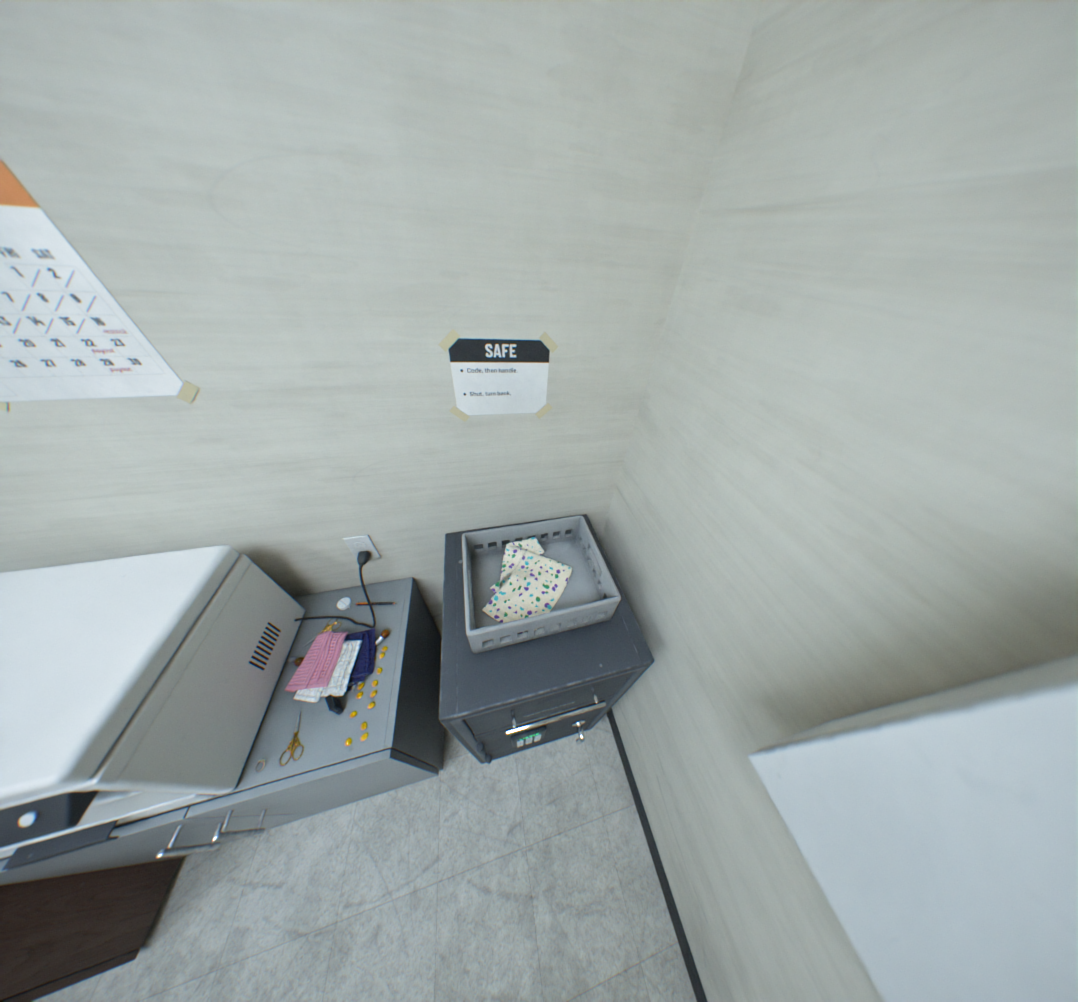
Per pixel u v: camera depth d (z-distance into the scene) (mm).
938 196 266
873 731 236
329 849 995
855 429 343
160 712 506
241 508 704
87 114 330
